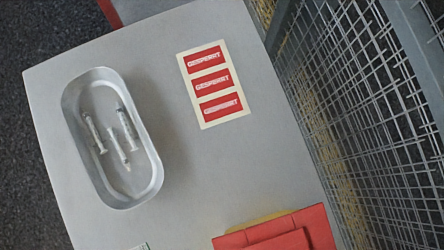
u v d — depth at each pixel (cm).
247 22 68.5
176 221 62.4
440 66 43.6
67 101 63.3
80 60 67.0
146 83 66.3
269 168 64.1
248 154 64.4
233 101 65.7
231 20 68.5
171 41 67.7
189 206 62.9
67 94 63.0
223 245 45.3
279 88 66.5
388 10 47.8
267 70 67.0
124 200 62.2
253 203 63.1
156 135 64.8
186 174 63.8
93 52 67.3
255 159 64.3
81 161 60.0
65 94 62.5
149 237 61.8
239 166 64.1
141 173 63.4
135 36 67.8
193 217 62.5
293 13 91.9
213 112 65.3
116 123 64.8
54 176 63.3
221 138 64.9
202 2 69.1
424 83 45.8
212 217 62.6
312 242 45.4
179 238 61.9
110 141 64.2
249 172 63.9
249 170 64.0
